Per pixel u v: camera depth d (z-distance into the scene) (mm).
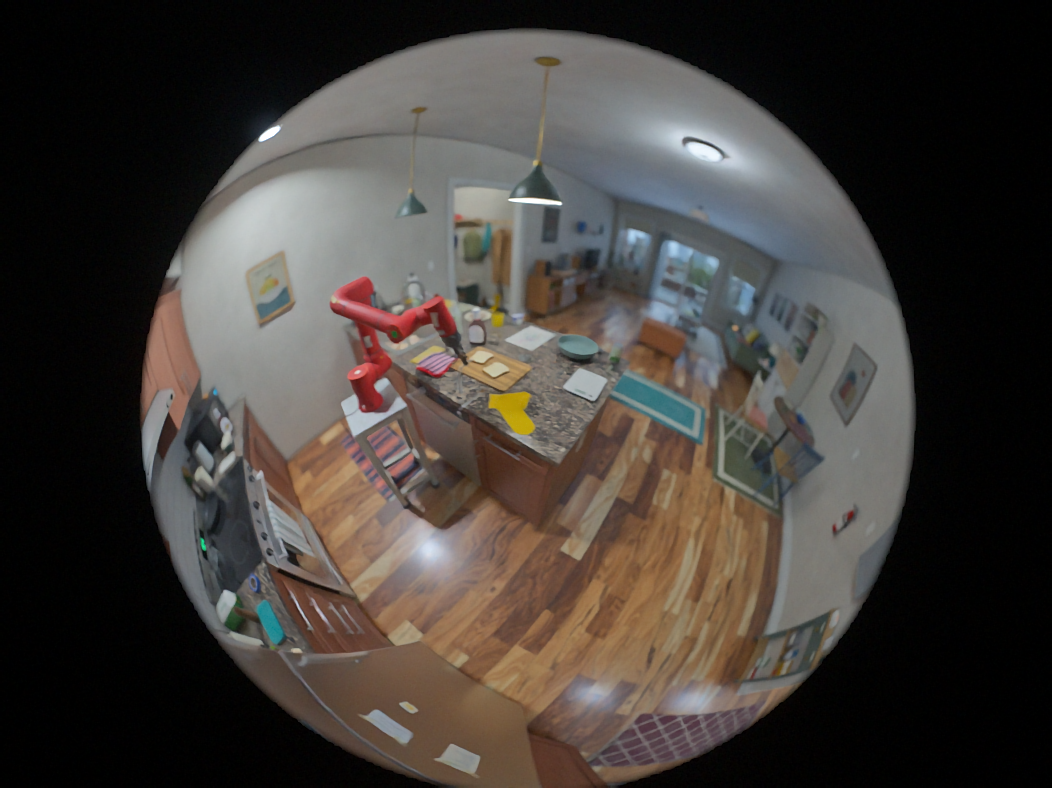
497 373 1228
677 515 1636
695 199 2181
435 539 1445
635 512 1674
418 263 2092
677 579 1246
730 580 1135
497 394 1156
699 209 2663
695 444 2201
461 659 856
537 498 1231
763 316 3769
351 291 758
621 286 6490
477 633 1009
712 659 649
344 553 1214
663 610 1087
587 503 1731
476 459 1405
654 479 1894
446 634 973
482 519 1595
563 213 3494
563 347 1488
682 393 2833
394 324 710
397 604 1056
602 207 4417
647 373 3082
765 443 2242
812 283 1424
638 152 1274
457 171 1646
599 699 628
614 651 912
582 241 4546
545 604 1186
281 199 501
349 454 1837
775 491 1693
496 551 1435
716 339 4663
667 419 2446
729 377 3365
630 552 1441
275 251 781
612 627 1047
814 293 1422
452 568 1314
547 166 2462
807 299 1681
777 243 1725
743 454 2104
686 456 2083
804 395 1768
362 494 1592
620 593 1224
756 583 1028
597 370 1364
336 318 1652
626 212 4910
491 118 889
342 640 464
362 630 644
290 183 456
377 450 1913
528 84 366
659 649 862
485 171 1883
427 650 804
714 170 908
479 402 1109
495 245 3446
